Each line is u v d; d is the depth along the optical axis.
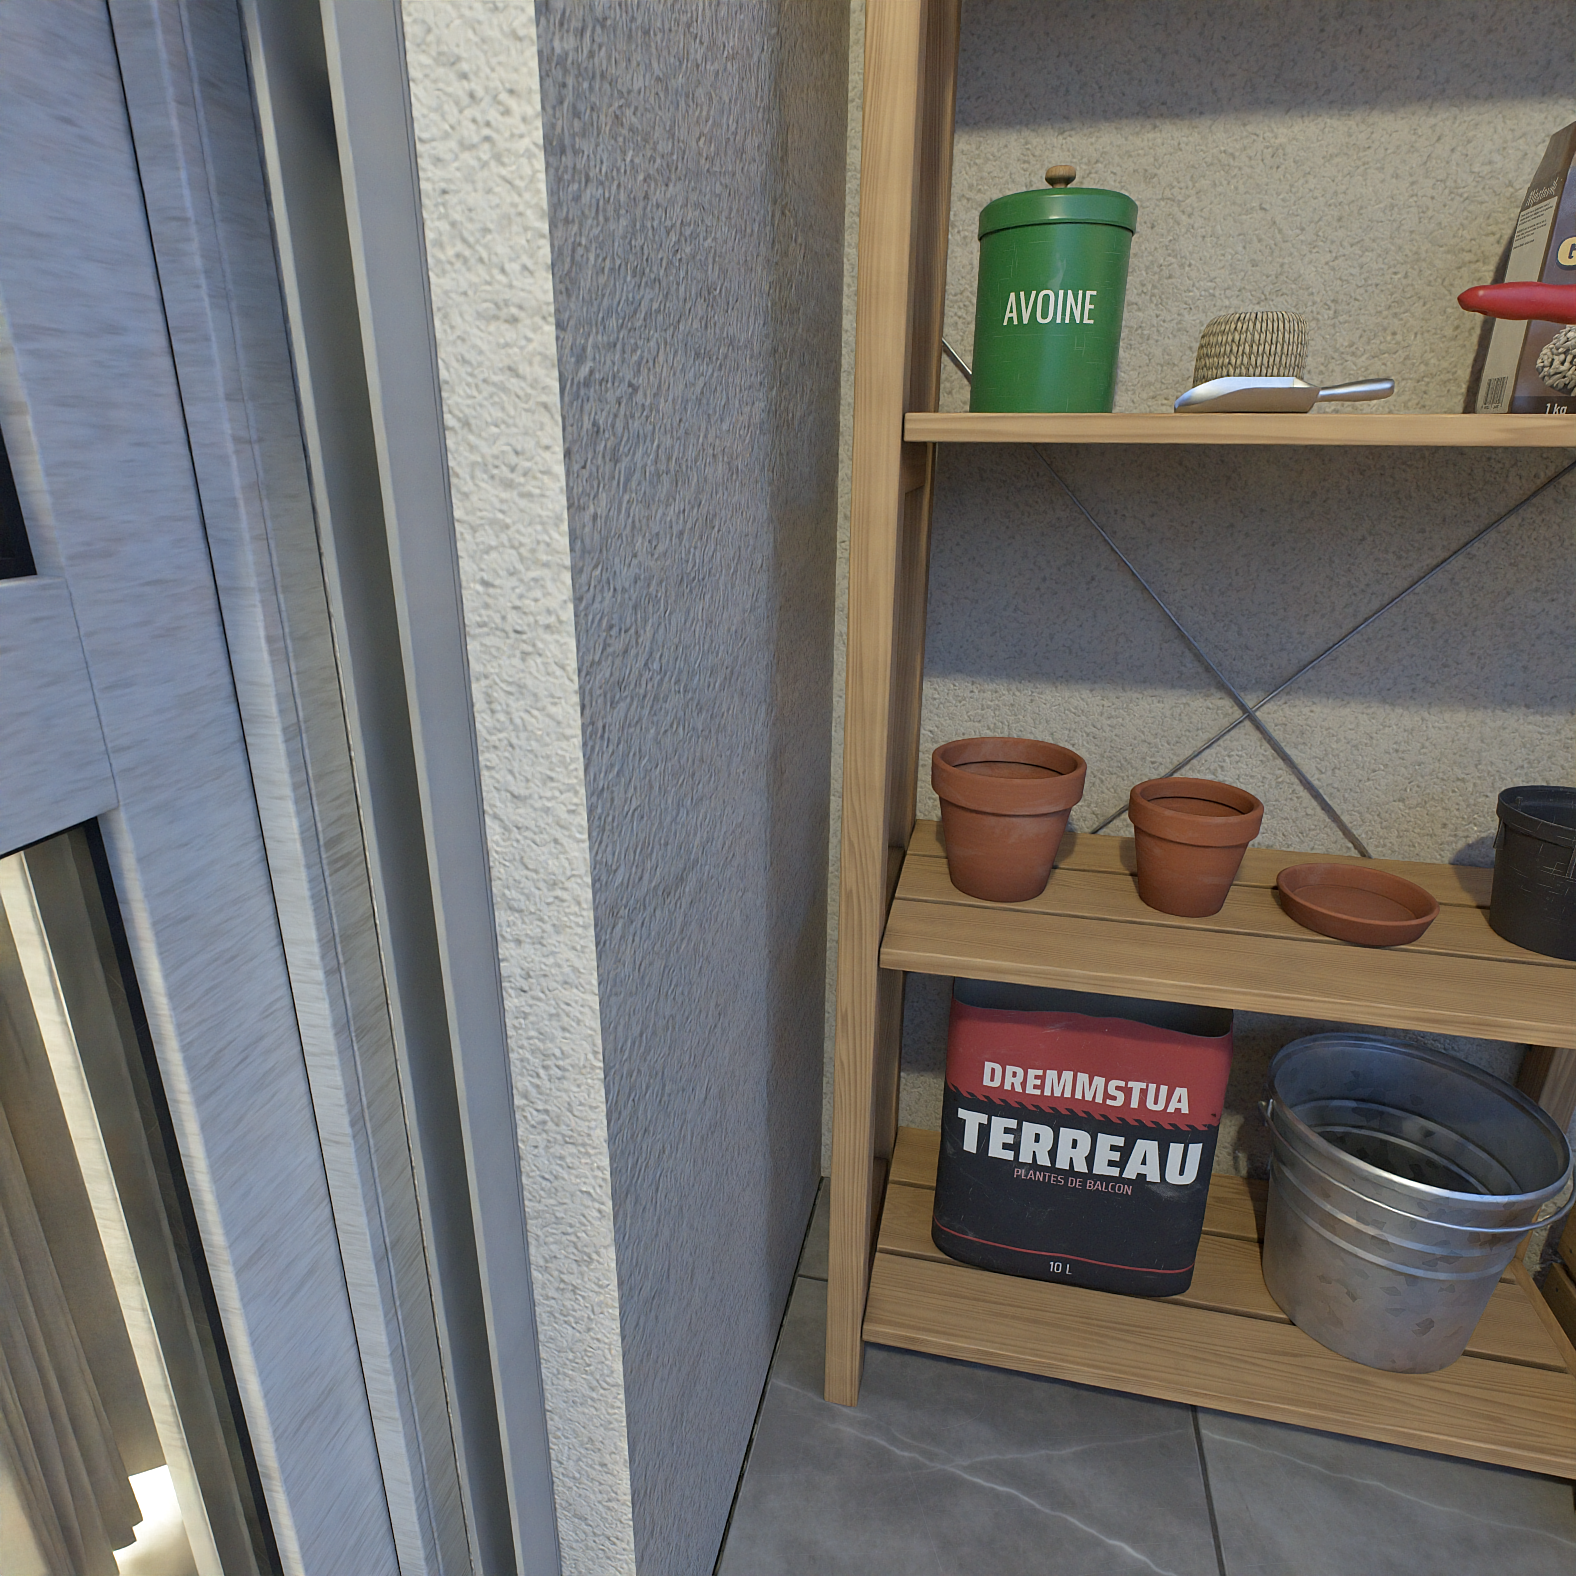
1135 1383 0.863
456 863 0.417
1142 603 0.931
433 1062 0.464
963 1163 0.936
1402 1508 0.858
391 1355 0.514
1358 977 0.739
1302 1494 0.868
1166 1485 0.875
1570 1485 0.878
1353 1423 0.827
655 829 0.516
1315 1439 0.916
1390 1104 0.975
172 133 0.326
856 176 0.866
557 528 0.386
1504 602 0.865
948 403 0.910
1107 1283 0.940
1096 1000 0.973
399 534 0.359
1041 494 0.919
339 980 0.446
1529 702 0.887
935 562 0.960
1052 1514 0.851
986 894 0.853
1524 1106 0.887
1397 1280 0.827
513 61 0.335
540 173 0.345
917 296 0.844
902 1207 1.052
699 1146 0.655
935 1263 0.980
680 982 0.582
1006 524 0.934
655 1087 0.552
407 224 0.349
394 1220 0.506
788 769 0.836
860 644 0.695
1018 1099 0.895
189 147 0.331
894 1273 0.968
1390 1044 0.972
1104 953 0.771
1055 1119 0.893
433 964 0.456
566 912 0.445
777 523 0.724
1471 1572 0.809
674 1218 0.611
